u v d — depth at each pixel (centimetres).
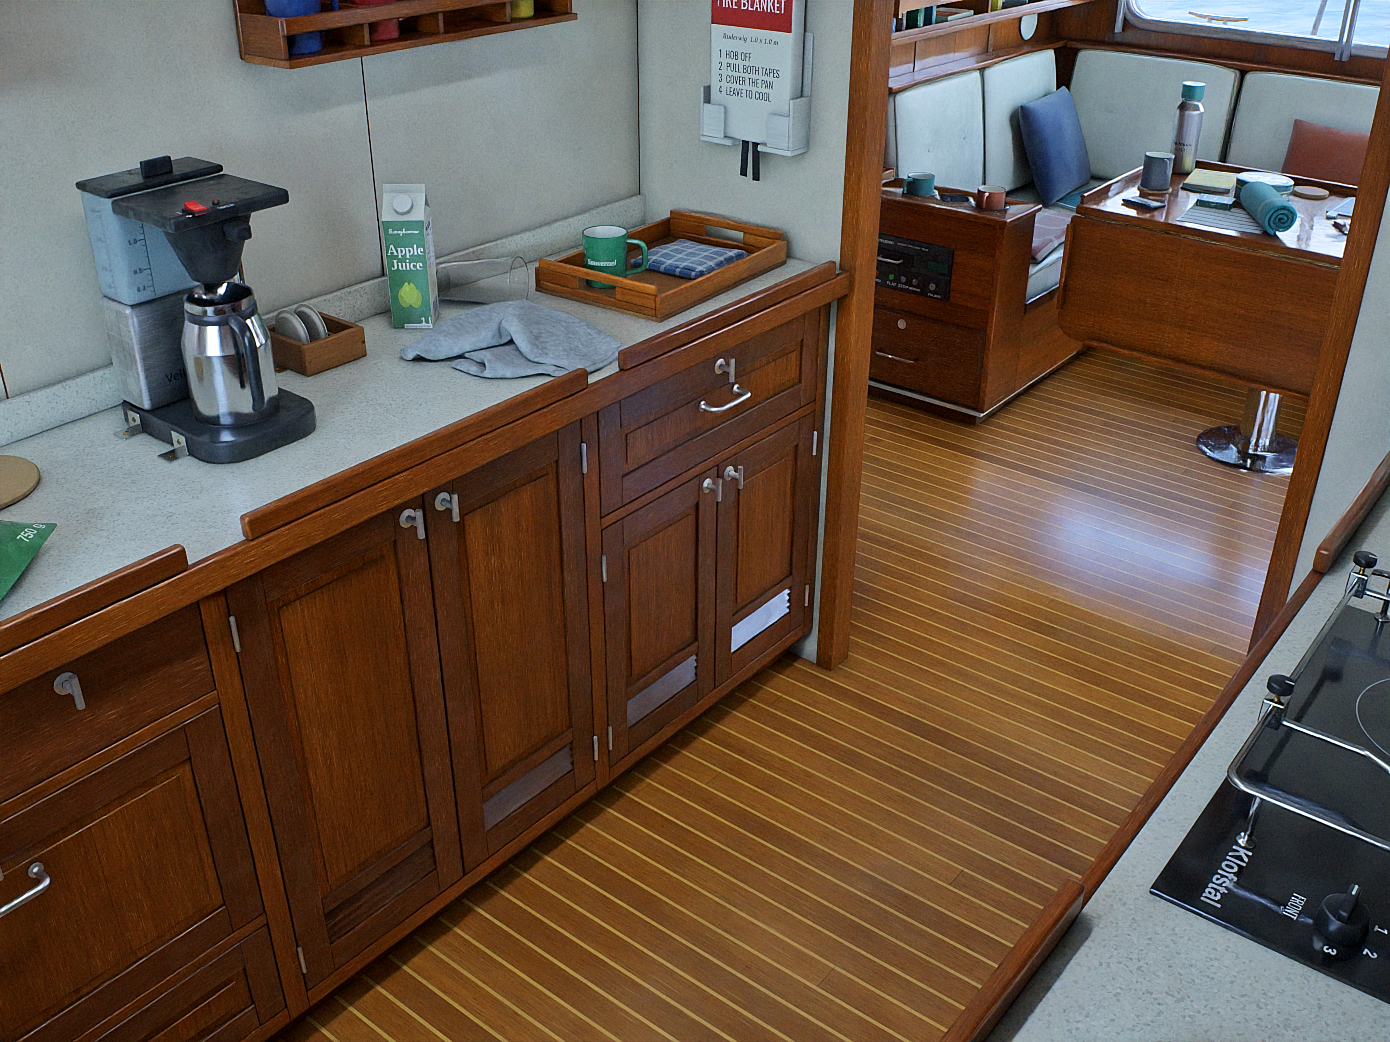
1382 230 185.8
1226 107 446.1
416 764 200.3
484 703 208.2
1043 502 358.6
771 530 261.9
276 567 166.7
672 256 245.9
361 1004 208.7
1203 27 450.5
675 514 233.3
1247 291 331.0
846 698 280.8
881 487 366.2
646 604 235.4
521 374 200.7
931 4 377.2
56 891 155.2
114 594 144.5
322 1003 208.2
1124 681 286.0
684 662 252.3
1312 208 354.2
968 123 427.4
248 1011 186.9
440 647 195.8
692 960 217.3
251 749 172.6
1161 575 325.0
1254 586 320.4
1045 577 324.2
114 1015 167.5
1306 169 420.8
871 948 219.5
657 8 252.0
